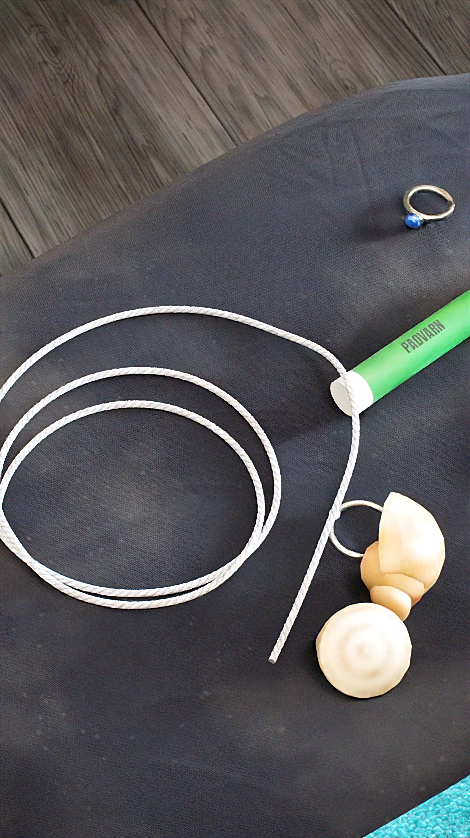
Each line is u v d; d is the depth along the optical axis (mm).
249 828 685
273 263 847
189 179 891
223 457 784
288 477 780
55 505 766
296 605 740
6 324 826
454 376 814
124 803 689
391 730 711
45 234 1527
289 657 728
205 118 1611
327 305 833
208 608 740
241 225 861
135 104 1618
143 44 1663
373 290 839
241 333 822
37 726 707
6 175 1564
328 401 803
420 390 809
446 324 808
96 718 709
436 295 839
